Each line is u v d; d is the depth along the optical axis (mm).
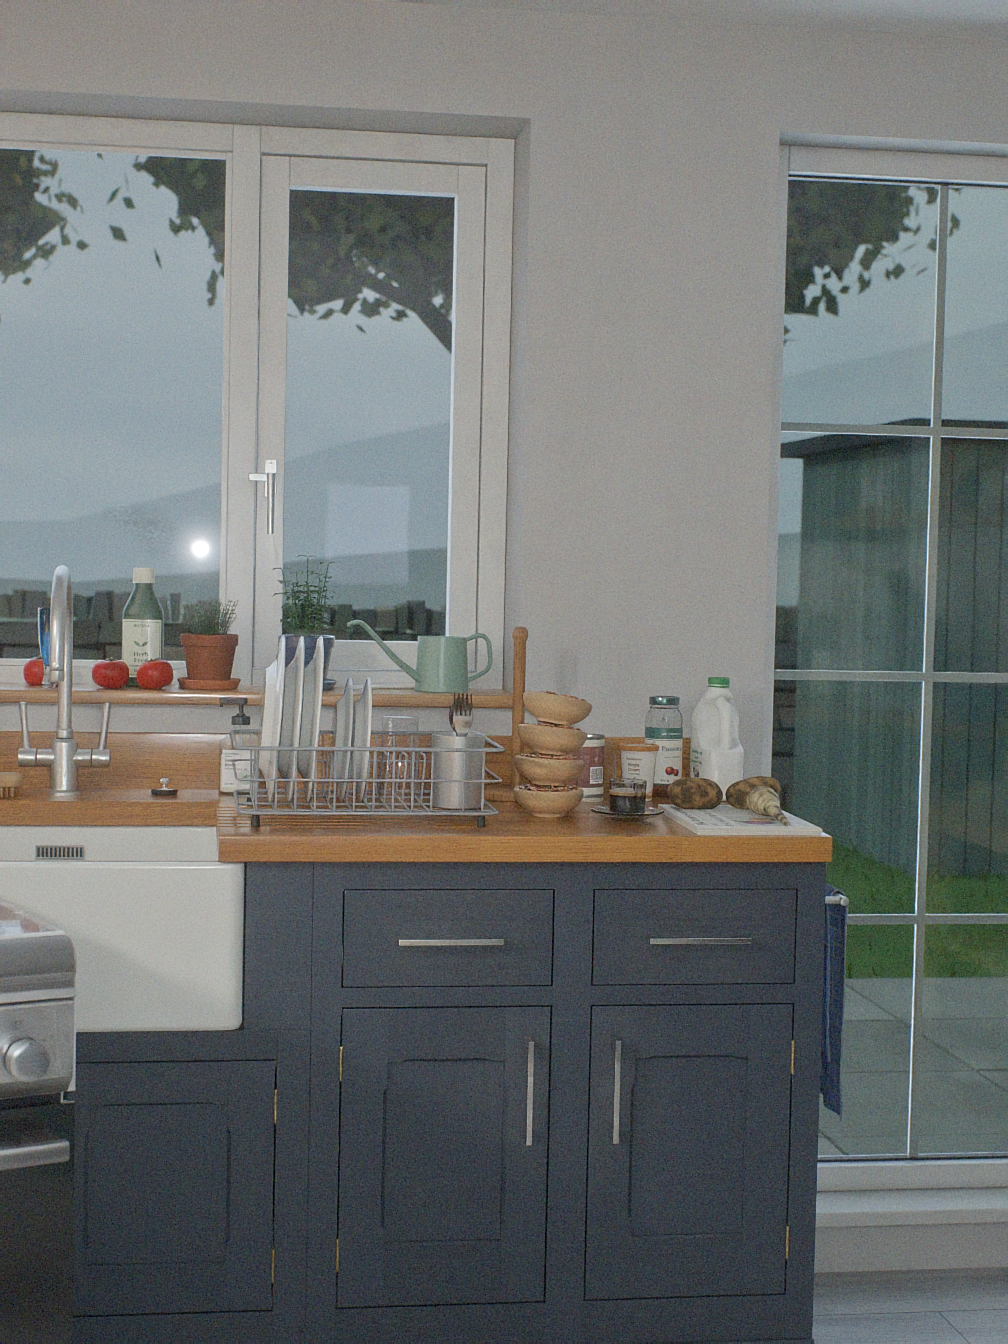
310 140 3789
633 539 3735
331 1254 3117
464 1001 3127
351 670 3863
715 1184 3211
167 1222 3087
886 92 3761
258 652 3836
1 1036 2314
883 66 3757
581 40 3673
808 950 3204
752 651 3779
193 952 3045
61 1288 2366
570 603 3724
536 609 3715
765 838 3158
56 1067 2349
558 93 3672
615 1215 3180
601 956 3155
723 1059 3202
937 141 3791
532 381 3692
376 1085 3114
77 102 3623
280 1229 3103
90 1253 3072
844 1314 3646
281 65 3597
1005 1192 3988
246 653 3821
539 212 3678
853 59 3748
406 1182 3138
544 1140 3157
